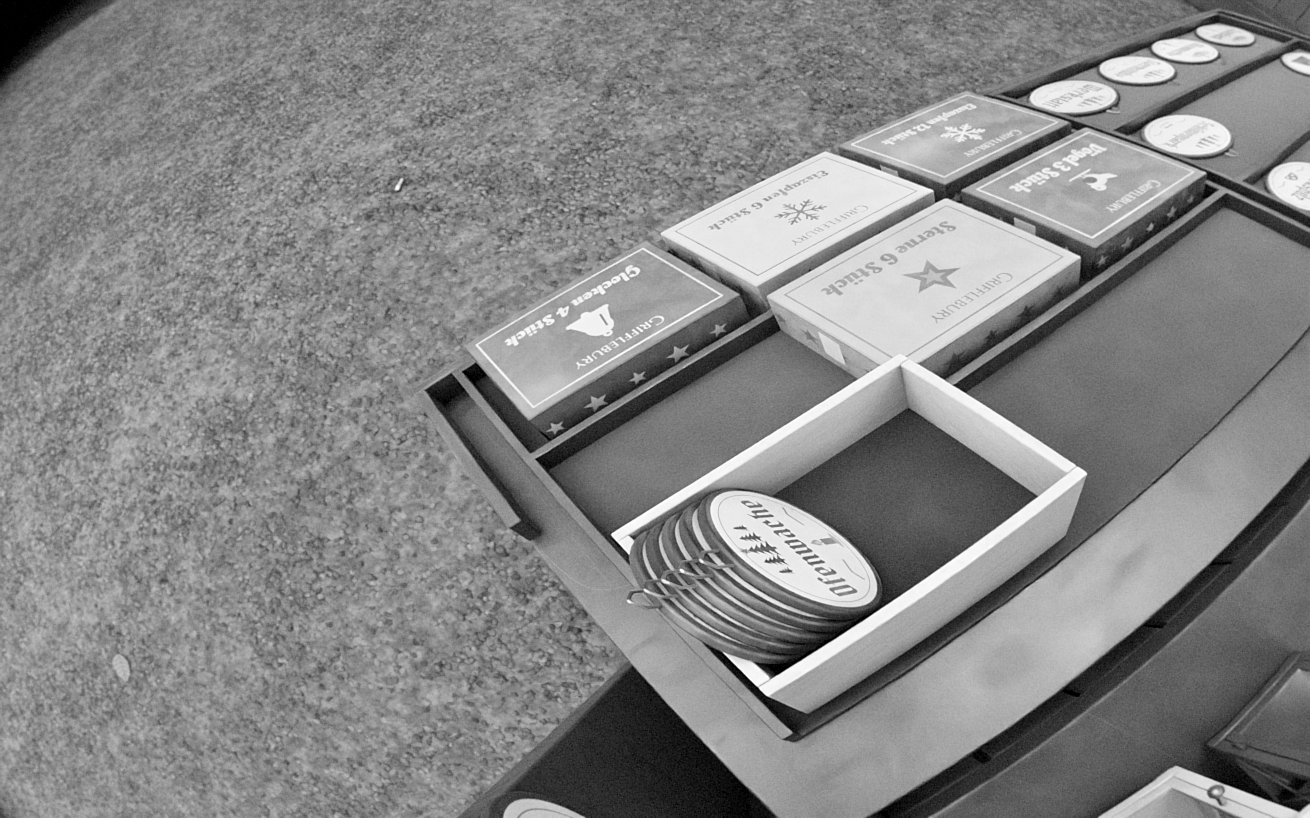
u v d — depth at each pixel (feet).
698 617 1.057
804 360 1.765
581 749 1.323
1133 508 1.346
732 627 1.040
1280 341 1.421
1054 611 1.276
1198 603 1.198
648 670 1.427
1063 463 1.101
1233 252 1.613
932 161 1.908
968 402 1.218
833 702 1.264
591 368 1.734
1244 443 1.343
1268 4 4.097
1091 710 1.117
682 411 1.769
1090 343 1.574
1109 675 1.191
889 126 2.079
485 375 2.045
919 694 1.256
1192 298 1.566
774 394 1.727
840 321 1.617
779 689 1.016
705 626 1.049
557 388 1.725
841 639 1.035
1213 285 1.570
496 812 0.795
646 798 1.334
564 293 1.943
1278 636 1.133
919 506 1.304
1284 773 0.835
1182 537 1.277
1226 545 1.236
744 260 1.828
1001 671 1.237
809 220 1.865
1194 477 1.340
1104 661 1.445
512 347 1.864
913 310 1.581
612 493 1.679
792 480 1.405
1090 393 1.498
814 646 1.086
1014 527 1.063
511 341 1.881
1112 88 2.185
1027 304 1.567
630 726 1.737
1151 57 2.333
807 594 1.074
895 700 1.261
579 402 1.734
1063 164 1.773
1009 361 1.601
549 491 1.648
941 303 1.573
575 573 1.611
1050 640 1.244
